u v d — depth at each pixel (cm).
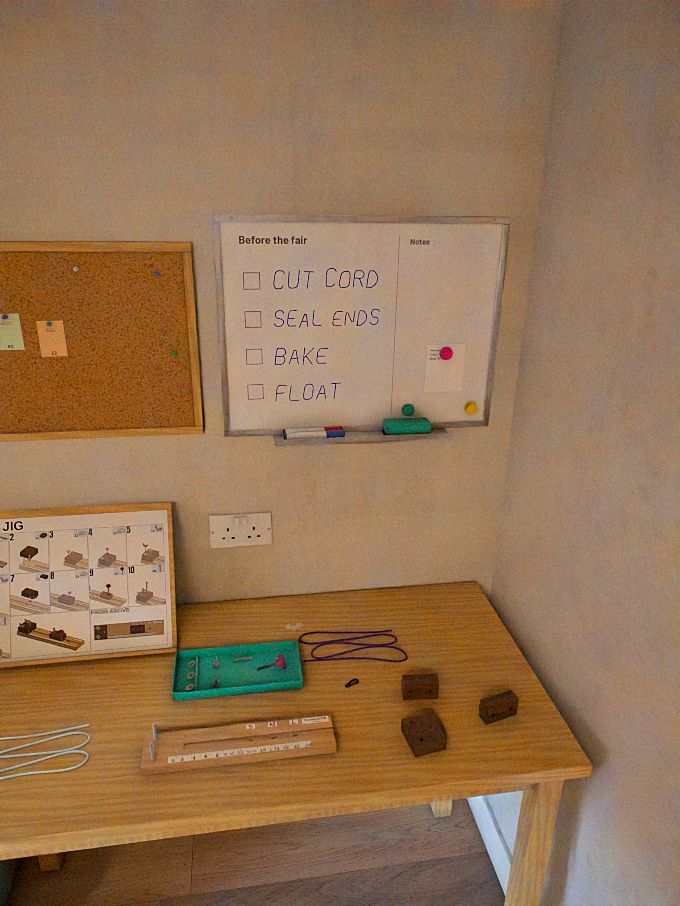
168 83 119.4
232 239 130.6
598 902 127.8
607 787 122.5
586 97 118.4
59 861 175.8
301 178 129.1
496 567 170.8
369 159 129.7
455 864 179.8
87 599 142.1
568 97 124.5
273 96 122.9
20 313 129.1
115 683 134.6
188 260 129.9
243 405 144.0
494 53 126.1
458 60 125.6
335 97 124.6
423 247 137.2
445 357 146.0
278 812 109.3
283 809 109.2
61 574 141.8
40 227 125.0
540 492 143.9
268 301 136.3
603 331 116.6
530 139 133.2
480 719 127.1
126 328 133.4
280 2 117.4
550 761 118.1
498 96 129.1
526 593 153.5
